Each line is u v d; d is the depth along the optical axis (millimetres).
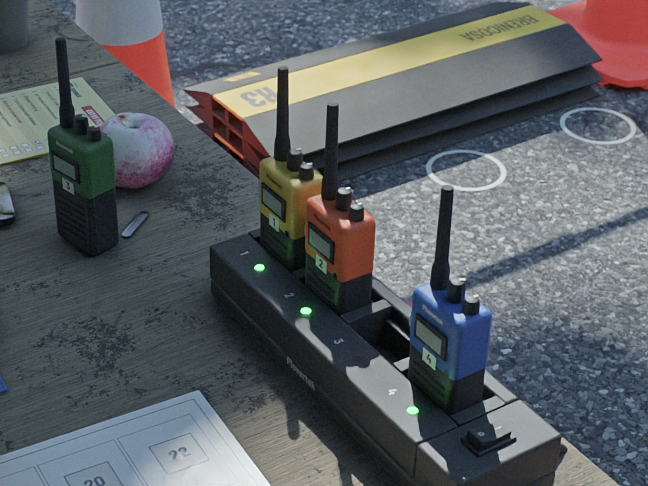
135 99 1561
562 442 1097
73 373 1153
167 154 1383
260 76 2993
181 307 1234
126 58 2556
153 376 1152
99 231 1283
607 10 3334
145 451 1072
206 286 1262
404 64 3050
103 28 2527
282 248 1197
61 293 1247
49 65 1626
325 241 1121
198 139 1488
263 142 2788
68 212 1289
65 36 1693
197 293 1252
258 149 2803
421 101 2968
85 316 1219
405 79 3001
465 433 1022
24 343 1185
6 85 1581
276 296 1160
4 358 1167
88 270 1278
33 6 1764
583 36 3402
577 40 3217
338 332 1120
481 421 1034
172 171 1431
